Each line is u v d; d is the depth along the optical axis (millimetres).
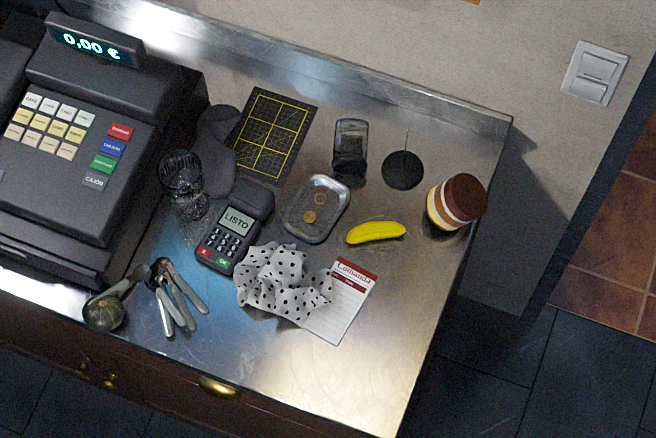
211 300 1854
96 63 1828
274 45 1968
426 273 1871
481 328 2789
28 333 2341
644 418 2690
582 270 2851
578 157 1944
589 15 1556
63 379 2740
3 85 1813
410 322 1837
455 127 1983
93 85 1810
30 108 1834
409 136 1976
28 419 2699
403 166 1927
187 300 1854
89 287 1840
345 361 1810
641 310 2805
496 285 2664
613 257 2863
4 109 1812
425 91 1921
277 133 1977
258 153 1961
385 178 1933
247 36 1975
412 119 1989
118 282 1832
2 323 2362
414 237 1898
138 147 1803
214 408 2271
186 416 2520
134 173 1790
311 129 1982
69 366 2540
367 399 1785
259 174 1944
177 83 1843
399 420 1770
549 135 1914
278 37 1966
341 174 1946
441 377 2738
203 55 2047
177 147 1919
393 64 1900
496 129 1938
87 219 1752
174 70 1821
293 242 1895
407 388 1791
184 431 2687
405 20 1758
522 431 2681
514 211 2249
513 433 2680
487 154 1961
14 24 1957
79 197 1767
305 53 1954
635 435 2674
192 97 1904
